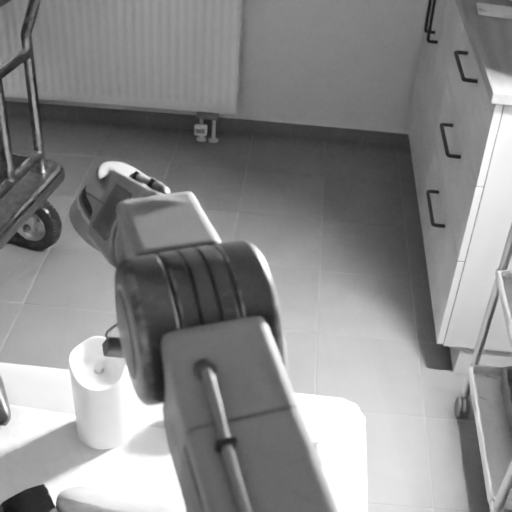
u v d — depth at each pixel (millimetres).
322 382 2258
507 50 1962
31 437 1164
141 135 3322
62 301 2475
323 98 3250
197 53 3037
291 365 2305
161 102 3175
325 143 3344
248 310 511
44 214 2558
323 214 2924
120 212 605
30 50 2276
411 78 3162
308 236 2810
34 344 2319
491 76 1828
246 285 515
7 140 2265
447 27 2495
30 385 1246
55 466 1125
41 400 1225
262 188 3042
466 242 2024
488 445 1892
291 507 432
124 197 689
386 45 3090
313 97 3251
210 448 448
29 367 1284
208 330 498
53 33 3035
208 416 460
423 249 2784
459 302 2140
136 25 2989
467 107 2100
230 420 460
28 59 2289
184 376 475
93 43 3047
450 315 2172
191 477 456
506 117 1807
